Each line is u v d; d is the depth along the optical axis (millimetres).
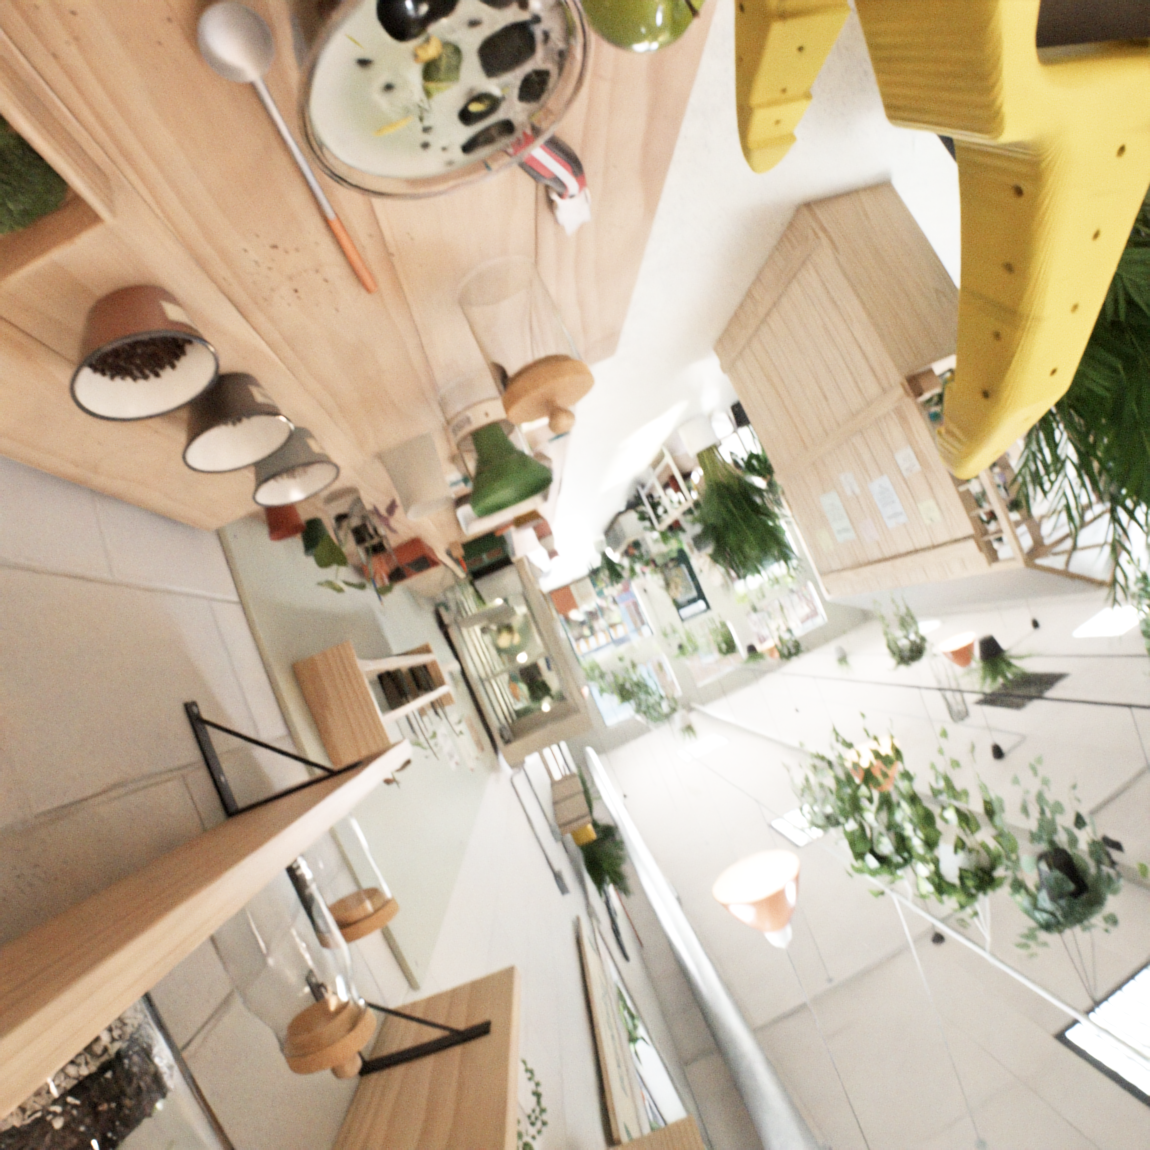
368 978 699
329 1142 450
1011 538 6458
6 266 254
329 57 146
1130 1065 3201
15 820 325
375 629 1588
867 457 2822
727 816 10180
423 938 913
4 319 310
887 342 2368
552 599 19681
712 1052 4736
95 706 457
